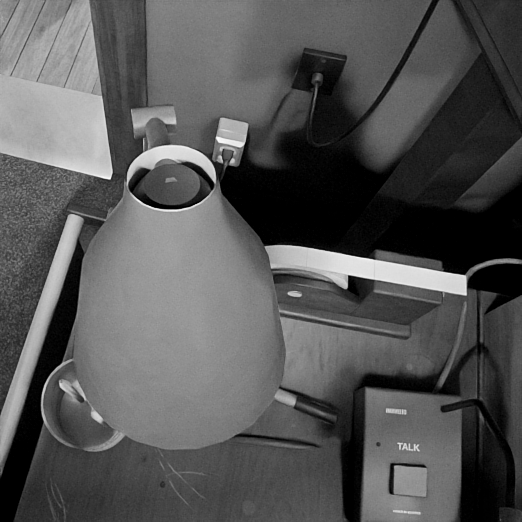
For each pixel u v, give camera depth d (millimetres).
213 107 1198
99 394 313
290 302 640
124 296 277
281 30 960
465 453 566
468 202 1245
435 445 542
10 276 1430
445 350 627
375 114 1076
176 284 268
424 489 519
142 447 583
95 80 1757
